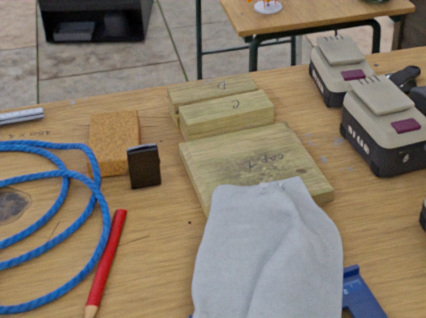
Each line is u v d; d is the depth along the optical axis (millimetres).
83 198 818
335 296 661
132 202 809
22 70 2778
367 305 660
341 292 667
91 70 2767
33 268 726
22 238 758
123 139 871
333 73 961
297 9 1563
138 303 682
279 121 943
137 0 2851
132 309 676
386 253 731
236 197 720
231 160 837
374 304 661
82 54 2883
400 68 1057
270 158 838
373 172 840
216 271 687
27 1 3349
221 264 692
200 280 677
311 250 665
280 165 826
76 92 2627
